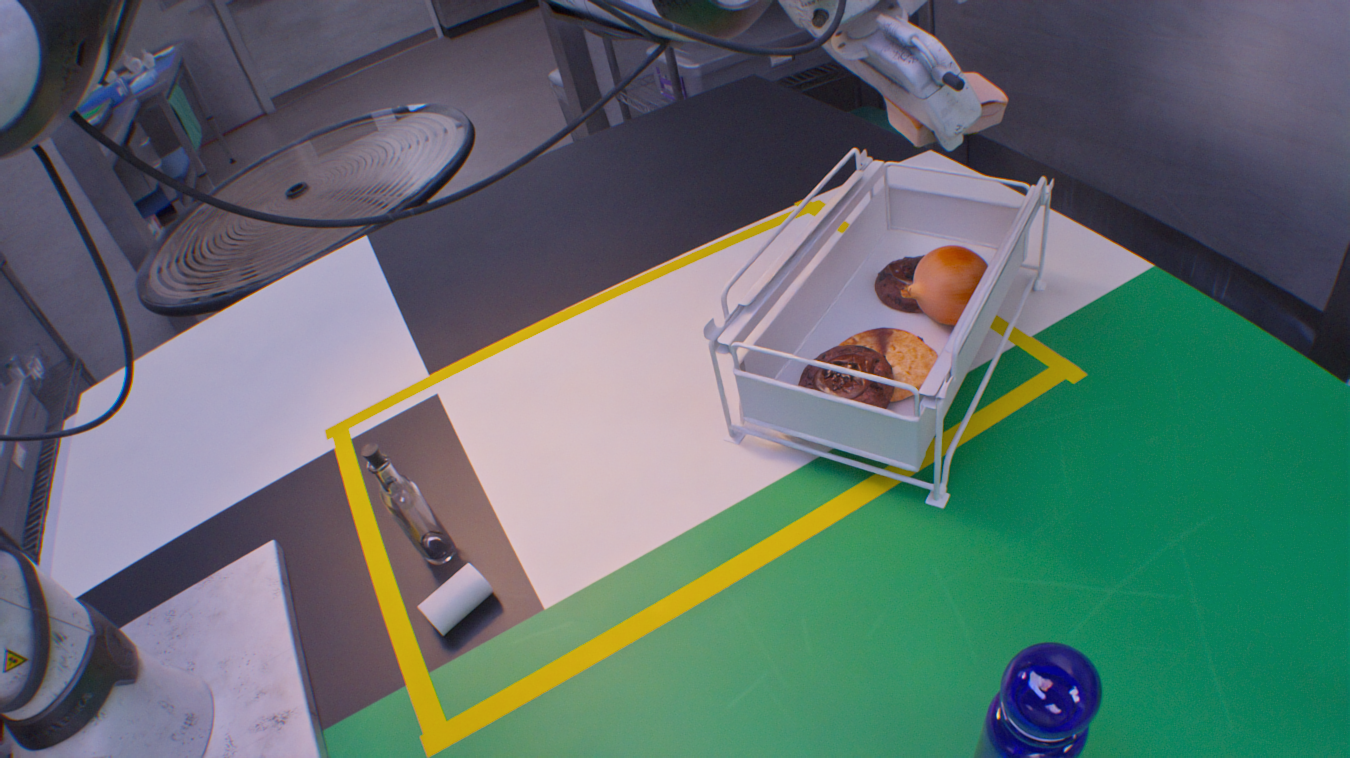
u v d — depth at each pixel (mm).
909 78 490
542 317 928
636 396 800
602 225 1055
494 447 787
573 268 991
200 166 3435
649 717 562
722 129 1208
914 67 486
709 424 755
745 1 431
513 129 3784
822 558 631
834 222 745
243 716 592
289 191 1859
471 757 561
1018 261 772
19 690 433
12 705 423
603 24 506
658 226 1025
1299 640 499
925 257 705
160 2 4385
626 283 944
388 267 1098
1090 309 778
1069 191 1276
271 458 846
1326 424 623
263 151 4601
